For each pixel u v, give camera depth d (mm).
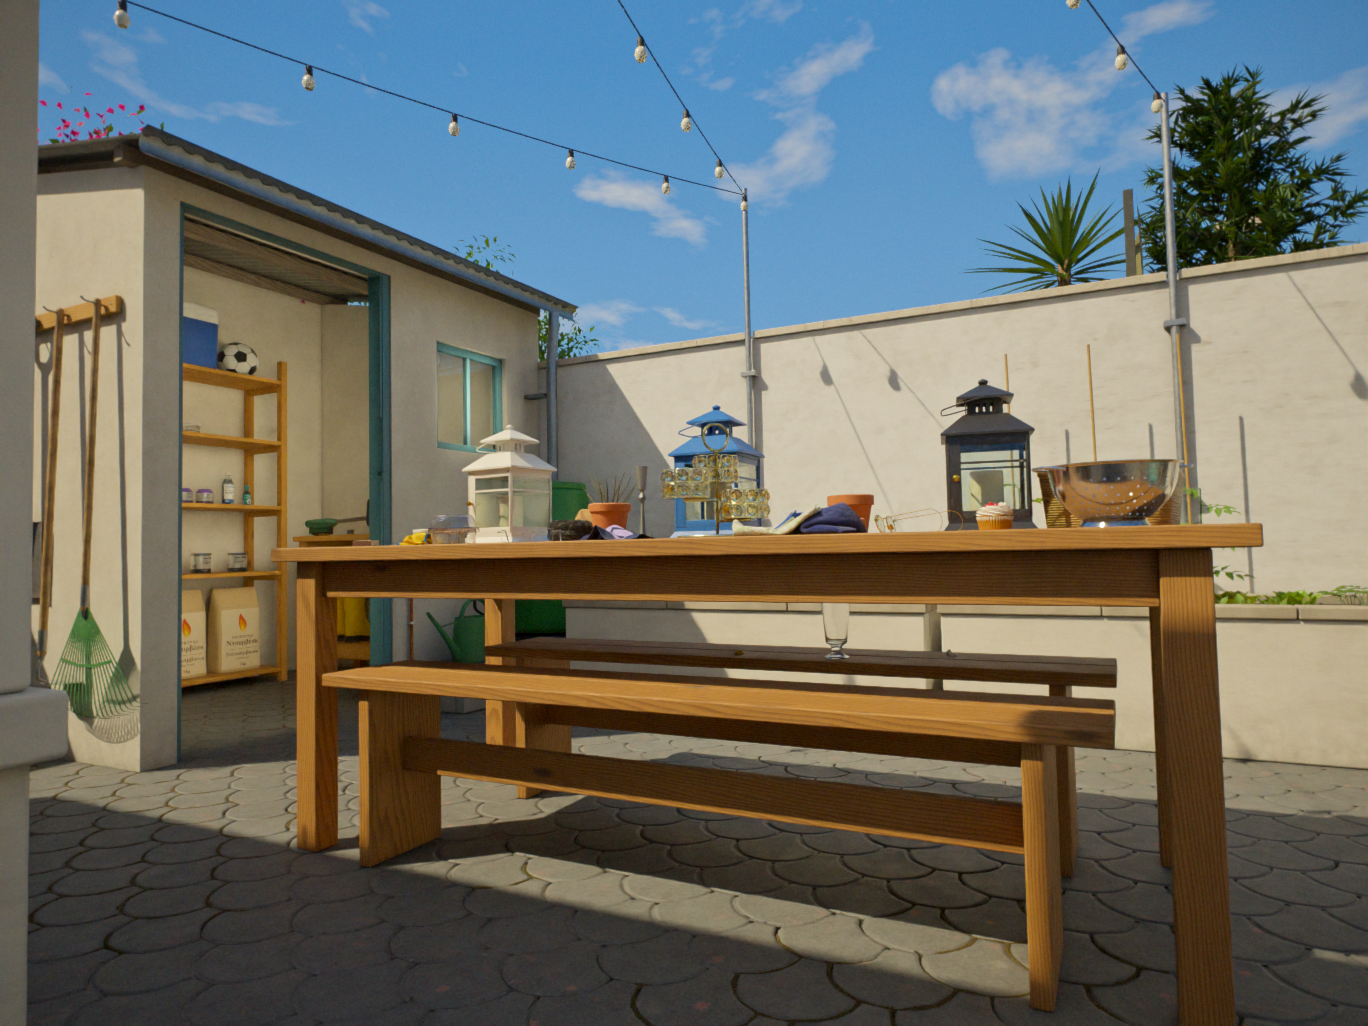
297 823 2138
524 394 4924
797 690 1689
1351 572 3267
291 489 5492
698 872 1933
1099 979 1425
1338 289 3312
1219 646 2829
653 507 4674
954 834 1500
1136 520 1448
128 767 2962
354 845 2155
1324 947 1519
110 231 3110
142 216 3022
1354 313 3287
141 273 3015
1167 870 1883
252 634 4934
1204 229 4920
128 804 2556
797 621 3502
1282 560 3368
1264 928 1598
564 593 1815
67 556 3174
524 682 1864
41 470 3273
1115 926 1619
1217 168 4709
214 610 4798
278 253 4489
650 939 1604
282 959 1556
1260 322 3425
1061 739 1313
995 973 1452
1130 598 1329
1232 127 4633
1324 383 3323
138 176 3041
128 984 1476
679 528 2045
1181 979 1265
